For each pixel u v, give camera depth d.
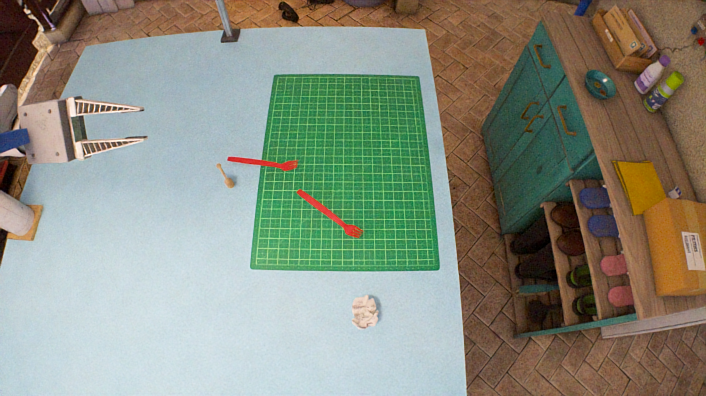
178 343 0.738
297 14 2.256
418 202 0.890
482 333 1.520
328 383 0.717
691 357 1.429
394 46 1.117
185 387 0.699
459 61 2.191
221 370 0.719
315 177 0.912
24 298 0.751
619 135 0.941
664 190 0.869
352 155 0.941
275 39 1.123
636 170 0.884
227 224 0.858
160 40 1.129
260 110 1.000
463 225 1.736
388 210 0.880
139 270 0.803
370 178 0.915
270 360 0.733
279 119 0.984
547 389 1.409
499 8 2.454
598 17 1.107
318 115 0.992
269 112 0.994
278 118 0.986
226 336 0.750
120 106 0.426
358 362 0.737
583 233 1.048
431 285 0.809
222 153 0.940
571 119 1.067
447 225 0.870
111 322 0.747
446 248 0.846
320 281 0.808
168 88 1.035
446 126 1.969
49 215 0.852
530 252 1.608
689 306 0.727
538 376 1.435
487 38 2.296
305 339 0.755
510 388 1.417
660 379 1.395
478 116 2.007
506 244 1.648
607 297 0.958
